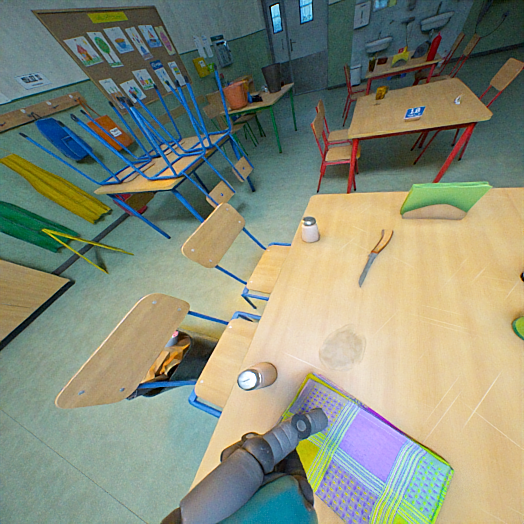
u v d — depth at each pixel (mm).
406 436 295
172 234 2140
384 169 2029
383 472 280
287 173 2457
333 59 4290
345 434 315
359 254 549
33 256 1930
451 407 314
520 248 457
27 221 1805
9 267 1528
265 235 1775
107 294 1740
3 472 1018
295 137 3211
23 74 1699
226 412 379
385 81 4157
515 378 319
